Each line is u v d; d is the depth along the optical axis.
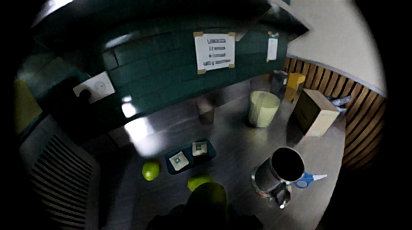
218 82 0.483
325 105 0.217
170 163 0.305
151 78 0.339
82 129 0.276
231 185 0.231
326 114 0.206
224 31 0.361
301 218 0.104
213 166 0.286
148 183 0.252
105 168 0.284
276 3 0.165
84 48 0.178
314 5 0.264
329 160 0.179
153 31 0.262
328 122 0.214
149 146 0.372
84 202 0.119
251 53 0.484
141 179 0.262
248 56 0.483
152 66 0.320
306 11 0.337
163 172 0.283
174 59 0.342
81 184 0.144
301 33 0.410
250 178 0.233
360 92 0.206
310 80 0.544
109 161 0.292
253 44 0.457
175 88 0.402
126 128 0.352
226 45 0.396
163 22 0.259
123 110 0.341
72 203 0.086
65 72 0.170
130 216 0.164
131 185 0.242
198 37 0.332
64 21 0.056
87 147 0.291
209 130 0.409
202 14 0.292
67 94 0.198
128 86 0.311
